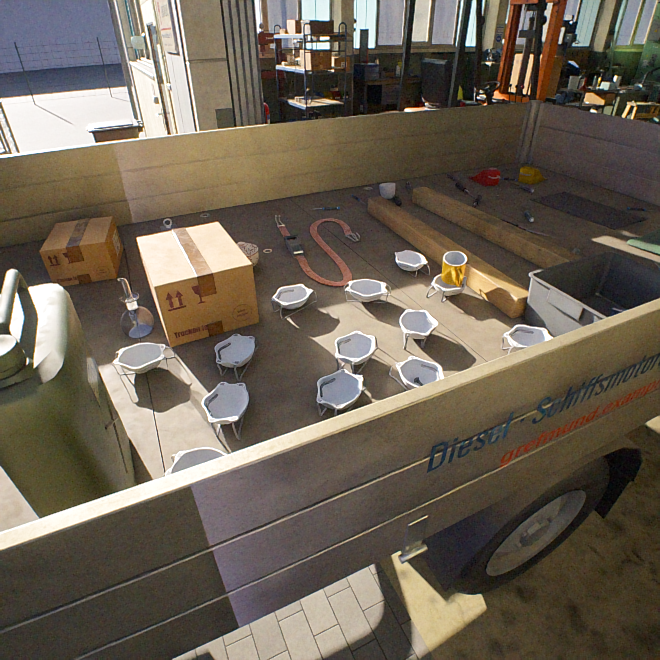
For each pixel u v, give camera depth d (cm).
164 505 47.5
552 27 427.1
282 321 144.7
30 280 171.9
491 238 193.7
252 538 58.5
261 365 126.2
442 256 172.8
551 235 200.3
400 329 139.9
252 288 135.9
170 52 311.4
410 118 254.9
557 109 274.2
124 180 208.2
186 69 276.1
